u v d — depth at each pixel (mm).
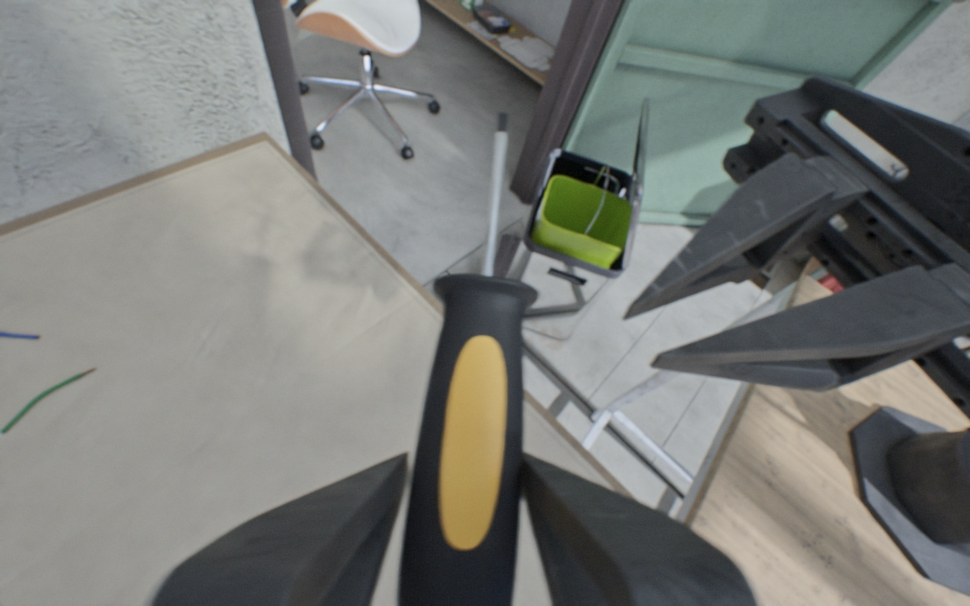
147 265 445
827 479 480
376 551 102
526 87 2333
